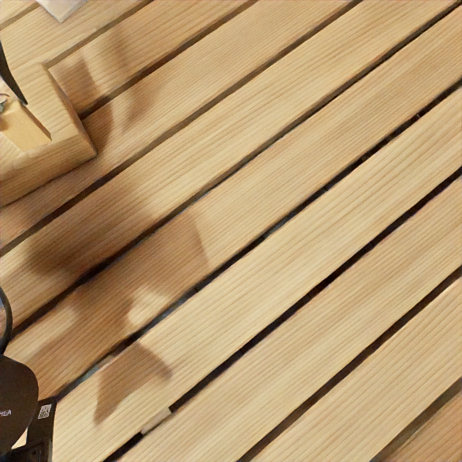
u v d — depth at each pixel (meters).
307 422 0.465
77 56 0.566
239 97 0.554
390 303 0.495
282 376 0.475
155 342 0.483
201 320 0.489
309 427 0.464
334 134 0.543
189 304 0.493
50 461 0.303
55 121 0.452
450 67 0.566
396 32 0.578
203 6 0.585
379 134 0.543
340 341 0.484
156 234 0.511
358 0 0.606
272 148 0.538
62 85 0.556
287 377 0.475
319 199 0.523
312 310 0.492
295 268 0.502
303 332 0.486
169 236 0.510
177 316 0.490
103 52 0.568
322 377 0.476
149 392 0.470
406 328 0.489
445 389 0.475
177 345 0.482
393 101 0.554
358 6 0.587
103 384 0.473
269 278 0.500
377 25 0.580
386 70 0.564
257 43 0.572
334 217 0.518
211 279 1.398
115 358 0.480
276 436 0.469
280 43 0.573
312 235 0.513
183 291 0.498
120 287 0.496
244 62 0.566
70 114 0.457
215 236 0.512
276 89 0.557
